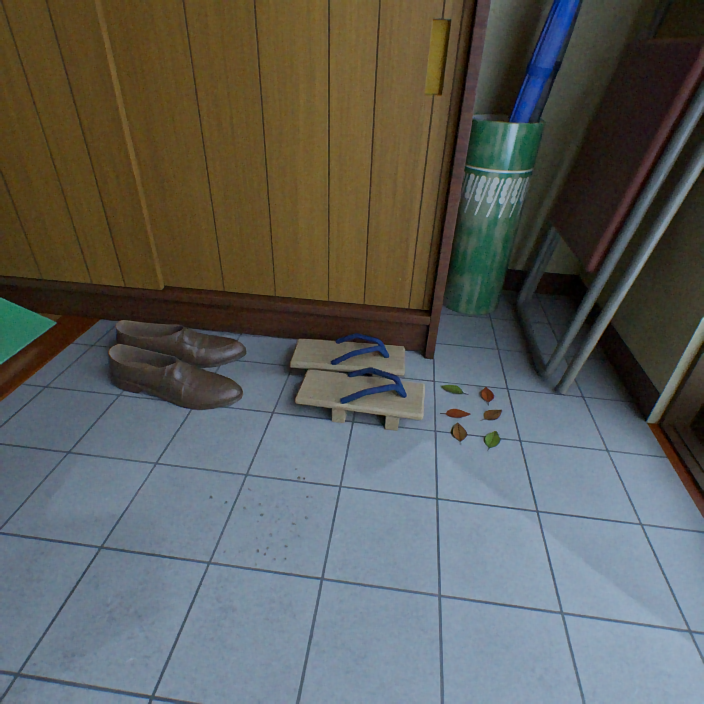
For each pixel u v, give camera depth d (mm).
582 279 1231
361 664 501
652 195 709
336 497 685
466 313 1175
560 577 594
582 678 498
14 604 539
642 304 913
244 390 888
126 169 854
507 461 760
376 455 760
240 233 921
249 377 924
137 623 527
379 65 731
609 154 830
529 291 1214
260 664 497
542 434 818
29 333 1012
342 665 499
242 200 882
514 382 945
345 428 811
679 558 623
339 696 475
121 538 615
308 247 919
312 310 971
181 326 954
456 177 786
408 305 965
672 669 509
